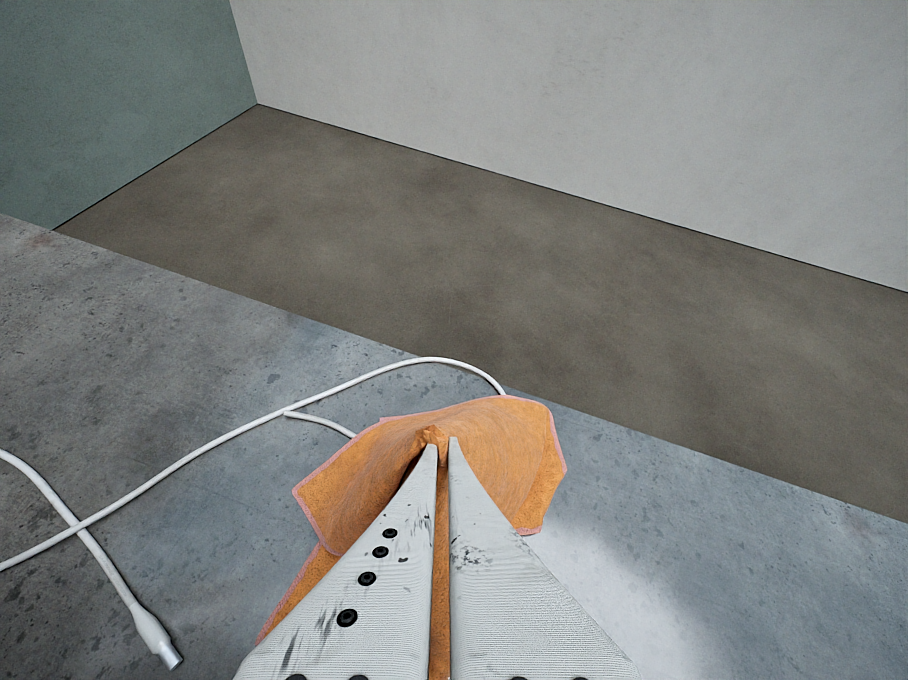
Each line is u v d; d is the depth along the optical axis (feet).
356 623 0.233
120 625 0.696
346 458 0.904
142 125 5.297
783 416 4.322
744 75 4.677
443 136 6.495
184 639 0.695
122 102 4.963
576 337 4.662
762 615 0.826
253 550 0.788
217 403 0.965
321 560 0.780
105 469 0.845
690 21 4.469
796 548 0.920
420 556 0.294
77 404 0.923
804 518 0.966
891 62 4.208
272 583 0.759
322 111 6.862
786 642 0.802
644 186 6.062
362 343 1.125
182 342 1.057
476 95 5.832
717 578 0.860
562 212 6.229
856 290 5.904
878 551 0.938
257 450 0.908
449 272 5.079
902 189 5.035
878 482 3.964
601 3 4.596
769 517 0.957
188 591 0.736
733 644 0.789
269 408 0.973
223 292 1.177
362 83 6.249
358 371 1.068
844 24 4.107
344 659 0.210
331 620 0.235
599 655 0.215
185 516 0.810
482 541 0.312
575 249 5.690
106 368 0.986
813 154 5.054
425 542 0.311
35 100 4.141
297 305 4.451
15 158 4.139
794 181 5.357
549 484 0.909
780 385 4.588
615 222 6.236
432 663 0.605
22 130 4.119
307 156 6.328
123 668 0.663
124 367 0.993
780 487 1.009
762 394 4.474
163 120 5.557
